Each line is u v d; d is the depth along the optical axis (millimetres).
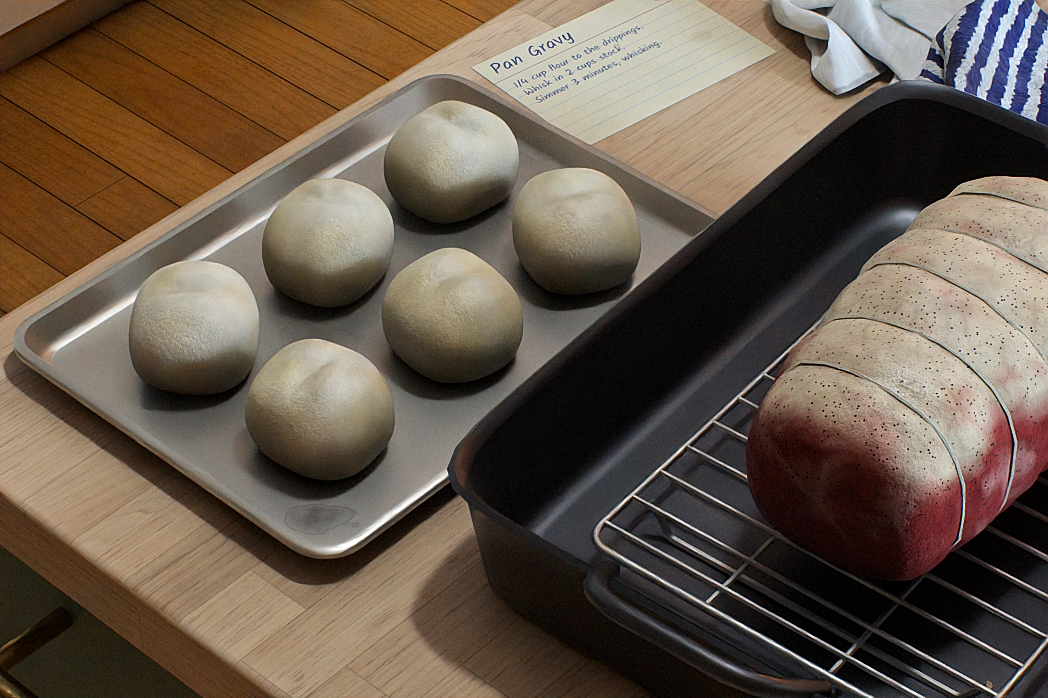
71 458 1285
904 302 1175
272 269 1360
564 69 1538
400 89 1491
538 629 1203
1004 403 1157
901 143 1413
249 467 1280
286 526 1250
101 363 1336
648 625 1075
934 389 1140
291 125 3033
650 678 1160
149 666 1321
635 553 1235
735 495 1265
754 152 1480
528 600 1188
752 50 1555
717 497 1264
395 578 1227
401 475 1277
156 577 1225
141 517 1255
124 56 3134
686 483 1237
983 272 1189
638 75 1535
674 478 1240
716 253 1311
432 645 1195
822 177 1374
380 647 1194
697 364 1330
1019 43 1544
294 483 1272
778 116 1506
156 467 1281
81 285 1357
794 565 1230
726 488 1269
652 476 1241
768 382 1327
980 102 1388
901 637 1196
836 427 1134
